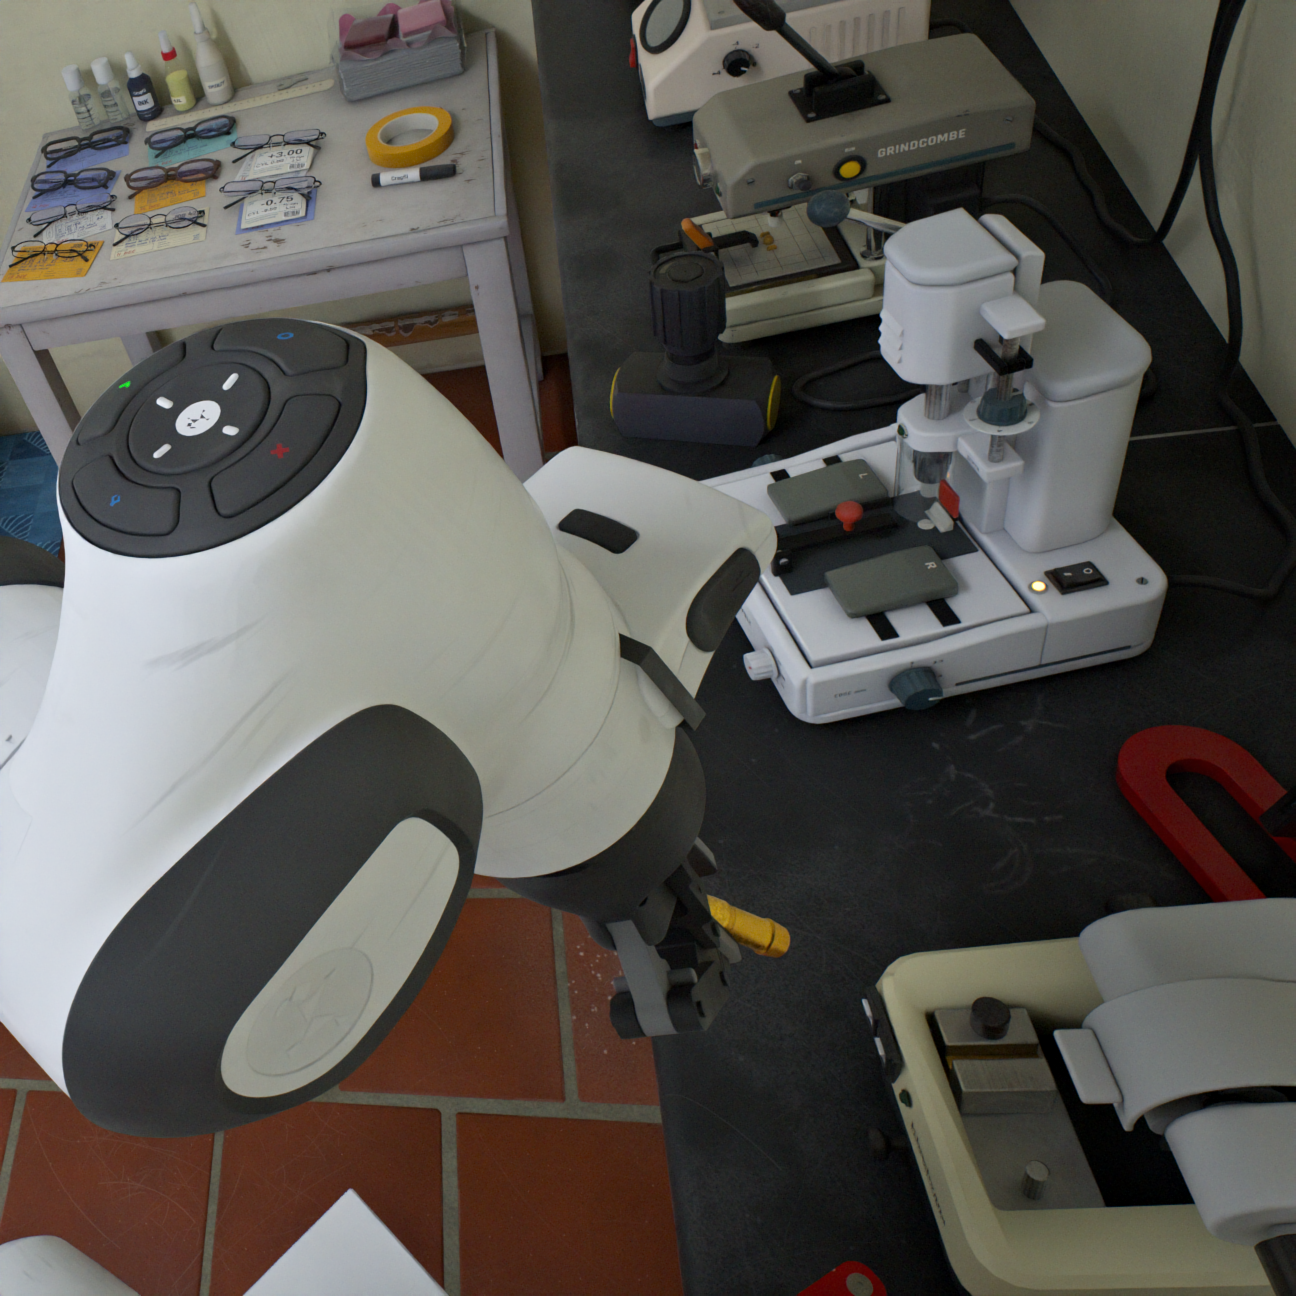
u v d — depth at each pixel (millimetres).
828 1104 721
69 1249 600
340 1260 879
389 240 1671
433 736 287
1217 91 944
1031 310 711
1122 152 1116
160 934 263
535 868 361
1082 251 1037
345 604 264
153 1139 1636
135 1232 1568
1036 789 801
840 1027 745
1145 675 827
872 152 1004
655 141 1375
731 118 1061
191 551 257
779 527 910
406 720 280
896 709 863
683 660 357
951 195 1036
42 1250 590
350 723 273
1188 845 741
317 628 264
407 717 281
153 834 268
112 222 1930
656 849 385
